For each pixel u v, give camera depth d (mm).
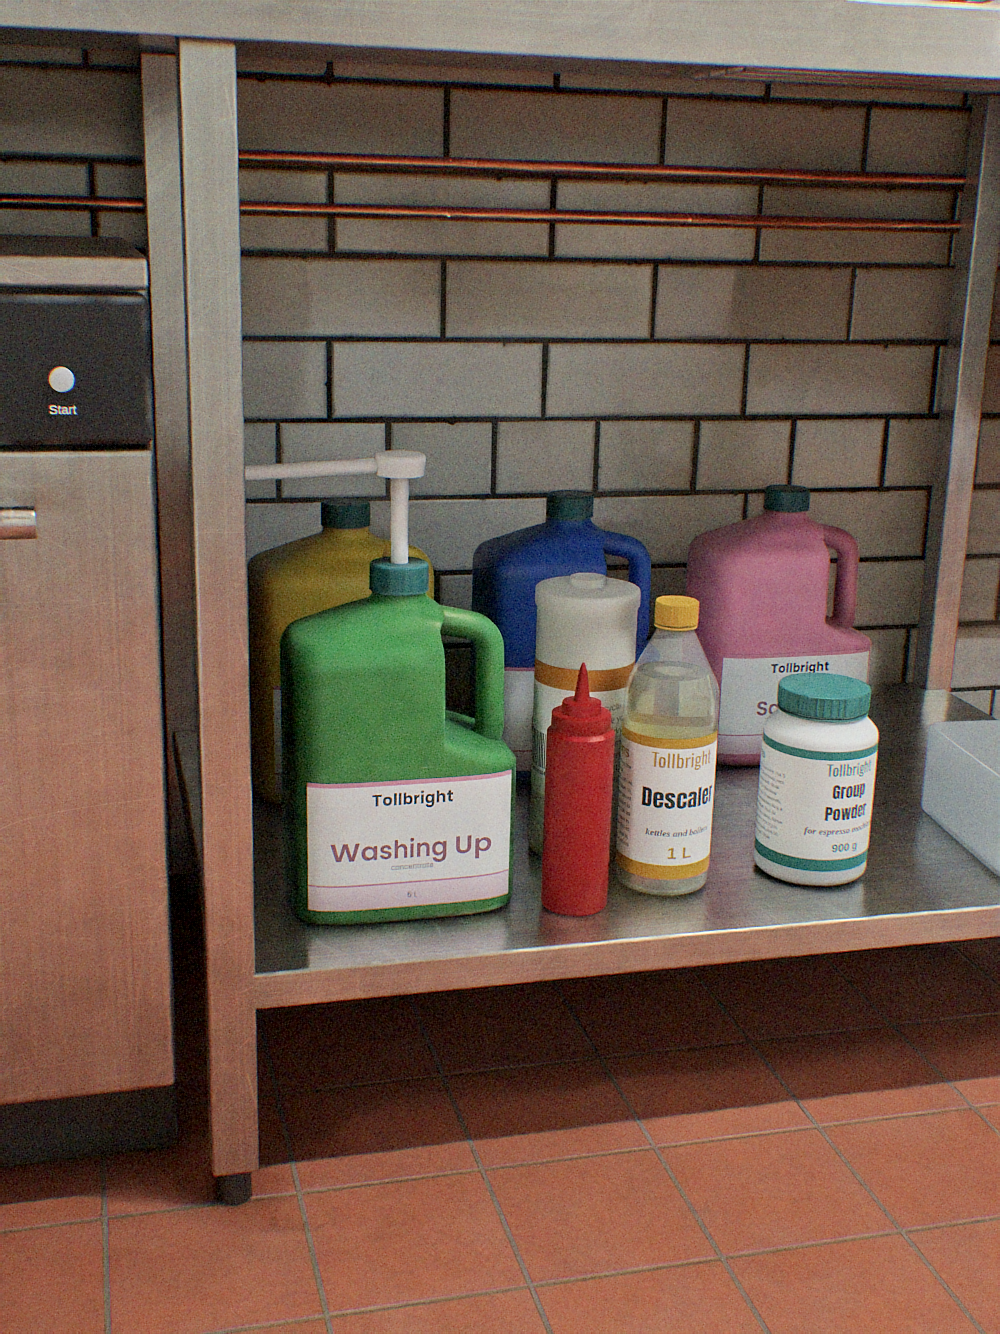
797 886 1376
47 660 1098
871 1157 1335
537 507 1839
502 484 1820
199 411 1066
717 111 1762
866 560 1966
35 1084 1184
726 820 1521
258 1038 1497
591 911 1305
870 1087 1442
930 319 1897
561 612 1347
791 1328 1127
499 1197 1267
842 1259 1203
